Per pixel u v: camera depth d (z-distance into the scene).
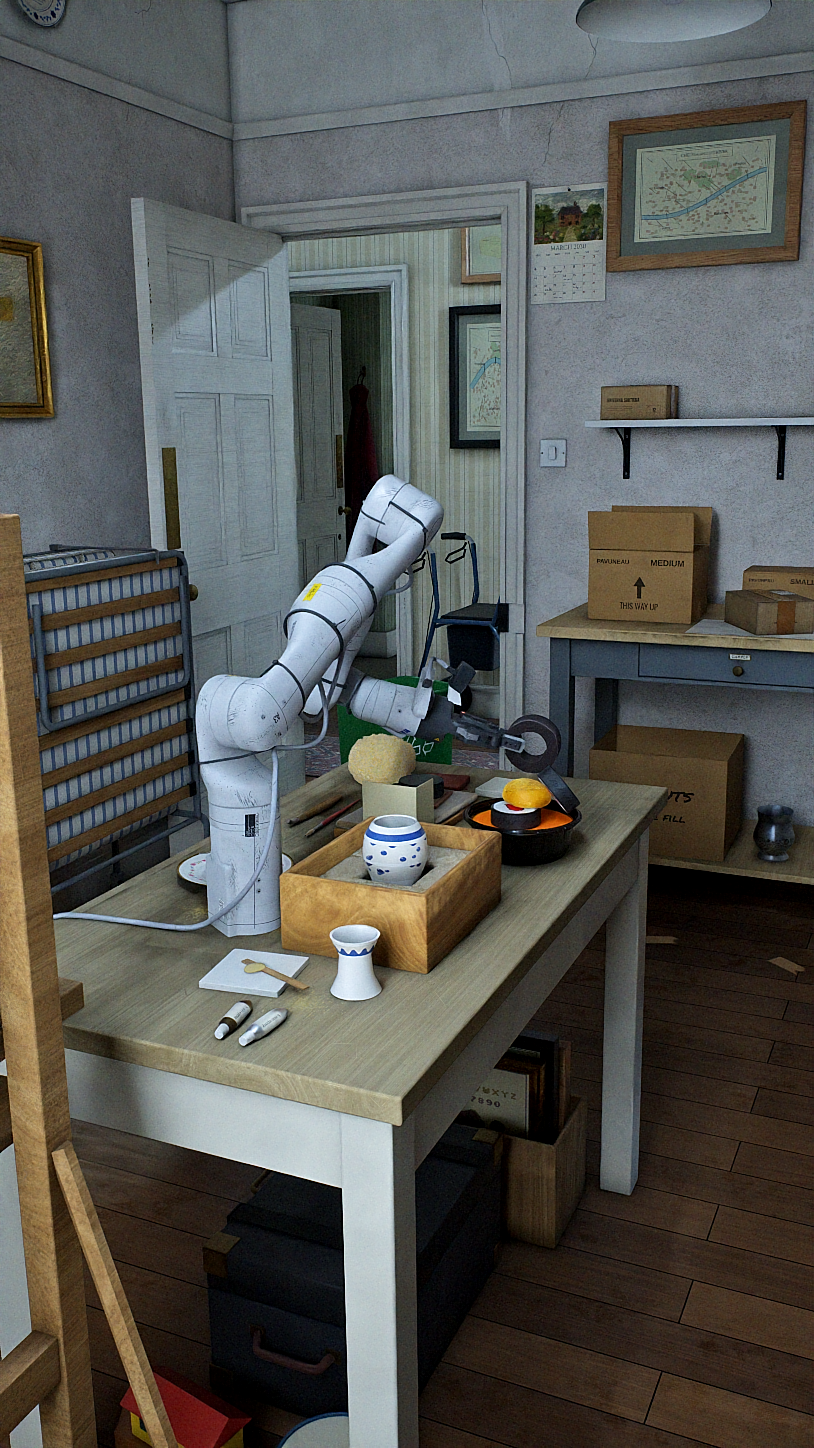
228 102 4.228
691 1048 2.920
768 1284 2.122
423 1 3.906
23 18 3.331
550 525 4.102
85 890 3.845
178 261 3.724
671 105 3.677
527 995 1.682
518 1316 2.054
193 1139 1.405
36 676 3.015
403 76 3.982
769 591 3.510
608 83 3.715
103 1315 2.071
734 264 3.691
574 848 1.939
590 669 3.559
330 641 1.649
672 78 3.646
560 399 3.999
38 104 3.409
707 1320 2.039
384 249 5.923
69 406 3.625
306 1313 1.805
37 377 3.459
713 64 3.586
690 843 3.644
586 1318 2.048
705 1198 2.358
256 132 4.214
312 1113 1.328
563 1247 2.224
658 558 3.539
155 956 1.566
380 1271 1.324
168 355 3.692
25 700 1.114
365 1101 1.247
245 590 4.217
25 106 3.364
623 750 4.008
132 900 1.752
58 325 3.554
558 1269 2.167
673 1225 2.281
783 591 3.495
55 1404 1.264
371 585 1.703
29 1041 1.167
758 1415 1.844
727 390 3.785
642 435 3.918
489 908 1.689
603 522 3.566
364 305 7.386
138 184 3.828
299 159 4.185
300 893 1.553
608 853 1.915
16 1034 1.173
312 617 1.643
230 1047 1.335
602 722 4.073
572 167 3.830
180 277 3.732
